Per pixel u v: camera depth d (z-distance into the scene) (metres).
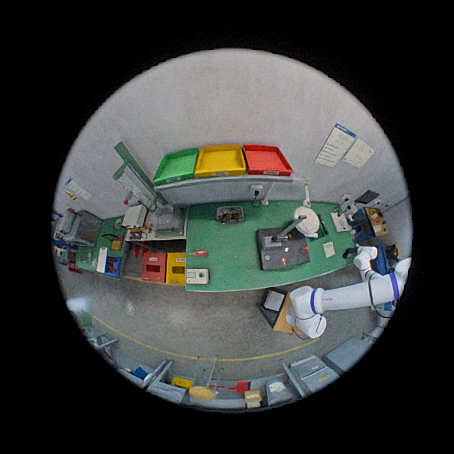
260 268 0.745
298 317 0.502
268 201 0.968
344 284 1.304
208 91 0.219
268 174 0.416
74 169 0.235
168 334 1.106
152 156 0.454
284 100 0.242
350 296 0.277
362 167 0.444
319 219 0.902
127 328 1.031
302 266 0.751
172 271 1.154
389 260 0.917
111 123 0.188
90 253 0.732
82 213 0.614
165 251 1.601
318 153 0.468
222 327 1.199
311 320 0.436
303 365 0.734
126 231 0.875
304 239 0.747
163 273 1.031
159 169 0.418
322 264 0.745
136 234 0.813
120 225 0.842
